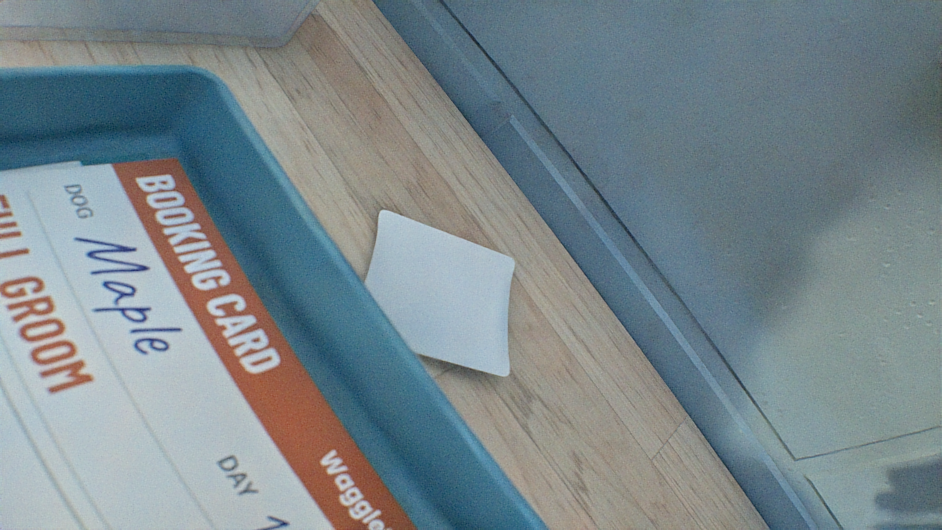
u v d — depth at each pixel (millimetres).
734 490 228
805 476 223
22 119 106
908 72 161
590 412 198
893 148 171
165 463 98
